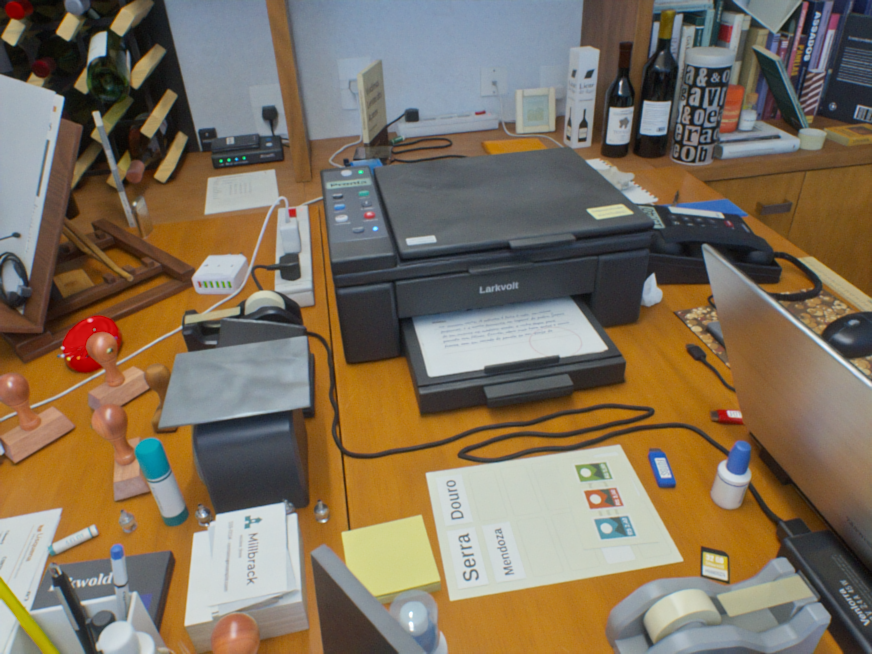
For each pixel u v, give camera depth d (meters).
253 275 0.929
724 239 0.923
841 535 0.545
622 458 0.666
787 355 0.472
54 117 0.825
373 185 0.912
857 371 0.388
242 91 1.548
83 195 1.385
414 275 0.757
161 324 0.919
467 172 0.939
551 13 1.584
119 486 0.635
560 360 0.743
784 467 0.608
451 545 0.584
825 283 0.936
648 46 1.466
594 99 1.452
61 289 0.990
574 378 0.737
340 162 1.487
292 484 0.609
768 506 0.607
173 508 0.604
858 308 0.879
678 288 0.944
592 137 1.567
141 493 0.653
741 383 0.611
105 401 0.747
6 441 0.687
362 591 0.182
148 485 0.649
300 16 1.482
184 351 0.860
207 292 0.982
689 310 0.889
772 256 0.935
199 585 0.515
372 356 0.810
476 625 0.520
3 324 0.809
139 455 0.563
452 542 0.587
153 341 0.883
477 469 0.661
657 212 1.047
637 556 0.567
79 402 0.779
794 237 1.555
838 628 0.486
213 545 0.533
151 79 1.484
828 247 1.593
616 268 0.806
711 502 0.614
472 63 1.615
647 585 0.481
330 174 0.953
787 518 0.595
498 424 0.710
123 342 0.884
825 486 0.526
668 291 0.938
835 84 1.586
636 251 0.803
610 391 0.757
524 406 0.741
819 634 0.467
